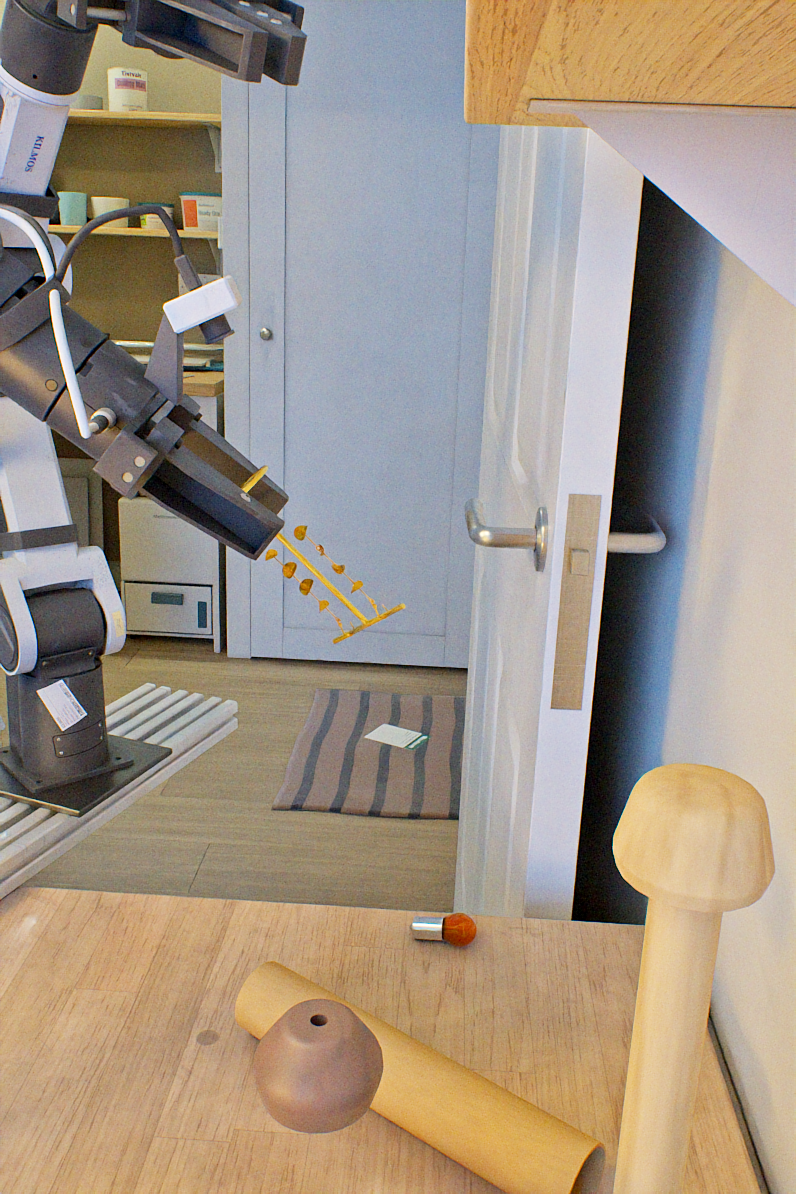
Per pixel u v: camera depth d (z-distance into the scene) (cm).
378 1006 68.6
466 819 170.9
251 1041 65.1
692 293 90.8
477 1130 54.5
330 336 306.1
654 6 31.3
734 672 71.7
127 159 352.7
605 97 48.0
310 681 320.5
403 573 325.6
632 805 34.4
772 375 66.6
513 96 48.7
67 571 87.1
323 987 70.2
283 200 295.2
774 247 51.3
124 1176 55.2
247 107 289.9
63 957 72.1
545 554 82.9
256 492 62.6
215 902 78.9
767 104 48.1
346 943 74.8
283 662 334.8
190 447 61.5
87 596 87.6
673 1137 36.9
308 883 216.6
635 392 116.8
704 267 86.8
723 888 32.5
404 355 306.6
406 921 77.6
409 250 298.1
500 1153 53.5
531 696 89.0
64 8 56.9
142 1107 59.7
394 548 323.4
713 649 77.6
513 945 75.3
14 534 84.9
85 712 87.8
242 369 310.5
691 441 88.2
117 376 55.7
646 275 113.7
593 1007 69.3
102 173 354.4
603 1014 68.7
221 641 342.7
